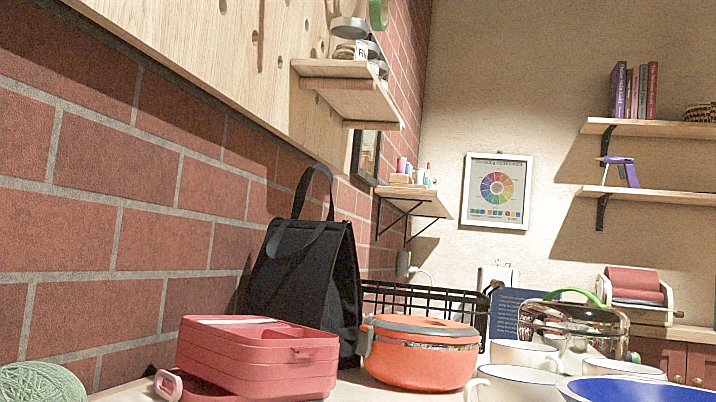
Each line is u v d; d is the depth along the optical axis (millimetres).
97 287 579
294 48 960
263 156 964
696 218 2562
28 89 476
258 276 877
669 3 2690
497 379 569
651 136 2621
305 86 993
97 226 572
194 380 656
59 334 532
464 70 2850
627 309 2289
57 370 391
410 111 2489
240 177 883
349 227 837
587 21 2757
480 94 2821
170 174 693
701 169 2581
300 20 978
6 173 461
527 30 2810
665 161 2615
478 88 2826
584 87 2725
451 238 2769
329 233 833
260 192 963
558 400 557
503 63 2815
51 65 498
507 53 2817
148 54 597
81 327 560
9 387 365
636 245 2600
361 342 748
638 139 2649
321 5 1081
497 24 2843
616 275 2417
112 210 592
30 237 490
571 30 2767
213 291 825
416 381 710
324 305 783
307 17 1011
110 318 603
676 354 2222
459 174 2797
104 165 575
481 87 2824
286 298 827
